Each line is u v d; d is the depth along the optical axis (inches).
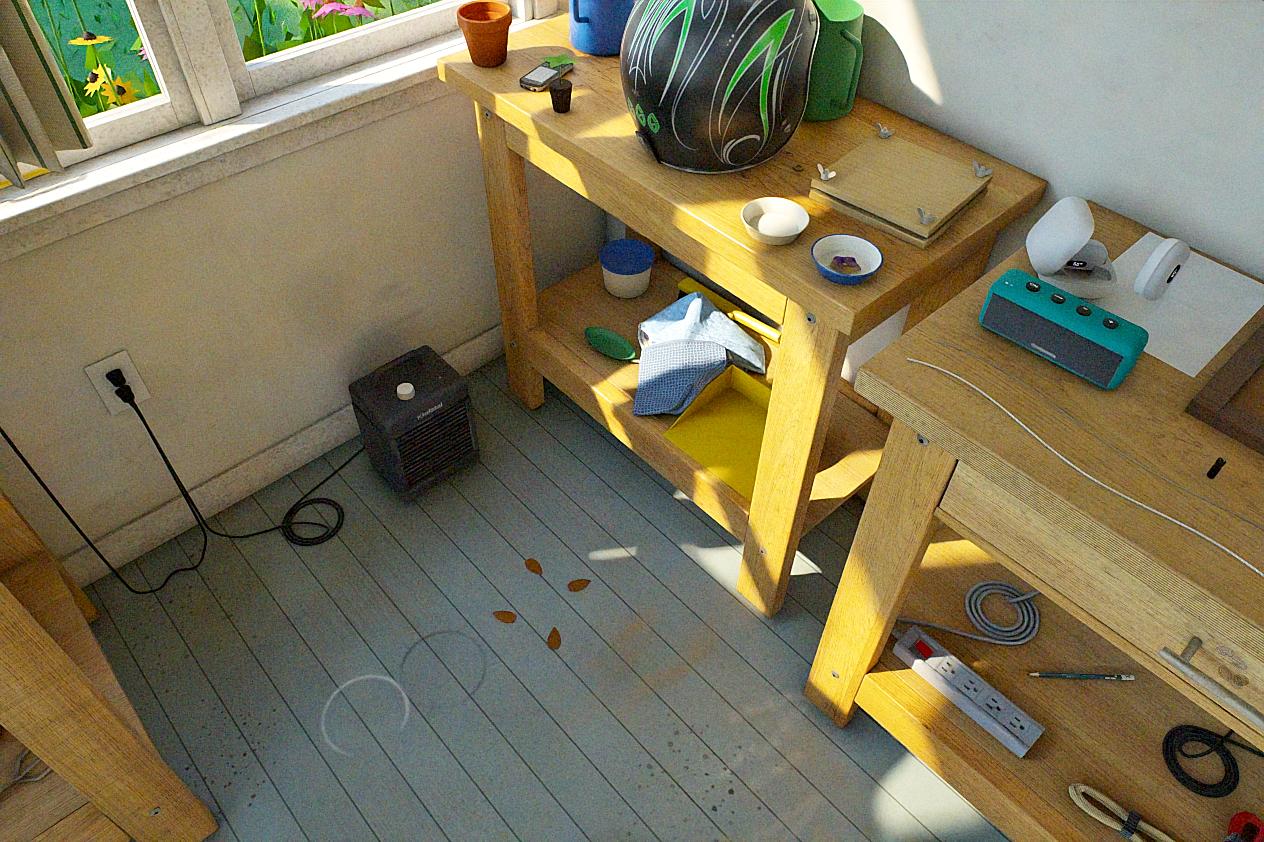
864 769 58.92
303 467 76.09
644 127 49.04
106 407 61.04
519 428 79.52
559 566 69.56
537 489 74.79
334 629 65.51
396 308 74.05
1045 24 46.35
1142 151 45.81
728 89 45.36
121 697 52.53
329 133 60.59
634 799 57.39
